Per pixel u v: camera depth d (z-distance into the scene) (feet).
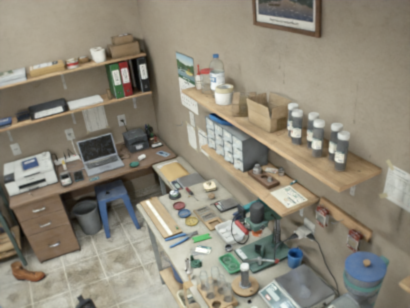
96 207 11.282
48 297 9.267
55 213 9.903
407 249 4.020
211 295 5.730
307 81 4.814
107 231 11.261
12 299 9.221
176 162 10.287
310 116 4.395
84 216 11.046
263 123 5.183
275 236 5.969
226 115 5.813
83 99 10.638
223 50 6.625
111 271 10.059
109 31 10.285
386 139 3.879
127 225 11.887
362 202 4.545
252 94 5.907
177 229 7.252
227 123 6.406
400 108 3.573
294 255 6.233
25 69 9.661
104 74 10.796
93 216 11.227
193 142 9.635
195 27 7.357
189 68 8.283
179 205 8.048
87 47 10.203
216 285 5.912
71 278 9.880
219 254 6.607
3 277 9.987
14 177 9.468
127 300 9.089
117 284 9.605
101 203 10.814
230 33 6.202
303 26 4.473
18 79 8.943
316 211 5.068
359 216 4.673
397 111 3.621
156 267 10.098
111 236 11.440
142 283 9.589
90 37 10.114
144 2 9.693
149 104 11.921
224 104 6.217
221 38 6.544
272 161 6.319
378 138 3.985
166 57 9.477
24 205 9.364
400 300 4.331
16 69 9.484
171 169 9.950
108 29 10.245
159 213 7.767
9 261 10.607
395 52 3.401
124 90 10.472
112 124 11.634
